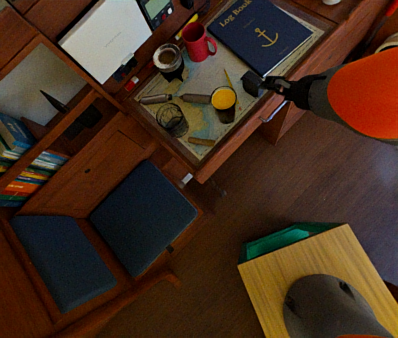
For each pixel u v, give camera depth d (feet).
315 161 4.669
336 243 2.230
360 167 4.460
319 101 1.345
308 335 1.728
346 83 1.144
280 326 2.172
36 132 2.516
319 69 2.925
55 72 2.766
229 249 4.633
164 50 2.393
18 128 2.388
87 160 2.894
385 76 0.972
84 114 2.933
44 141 2.286
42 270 2.296
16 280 2.143
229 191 4.912
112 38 2.150
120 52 2.308
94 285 2.589
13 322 1.872
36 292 2.192
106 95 2.475
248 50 2.476
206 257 4.694
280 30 2.447
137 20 2.206
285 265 2.282
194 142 2.372
